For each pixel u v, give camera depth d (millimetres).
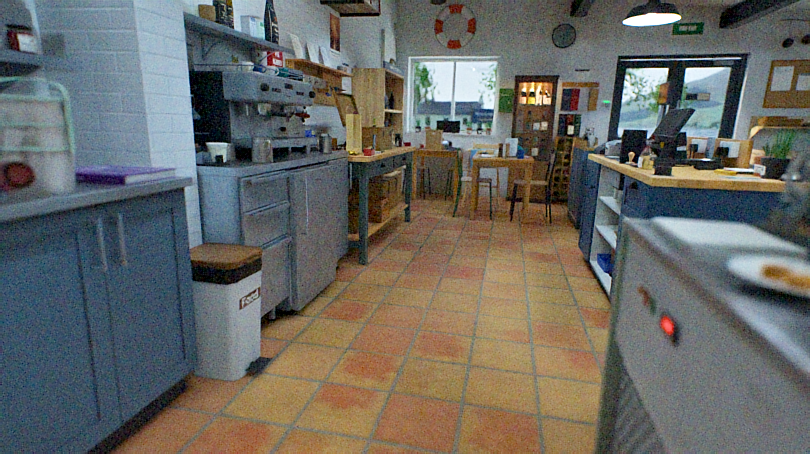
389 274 3409
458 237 4579
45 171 1234
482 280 3341
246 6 3099
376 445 1617
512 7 6578
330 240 3008
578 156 5254
